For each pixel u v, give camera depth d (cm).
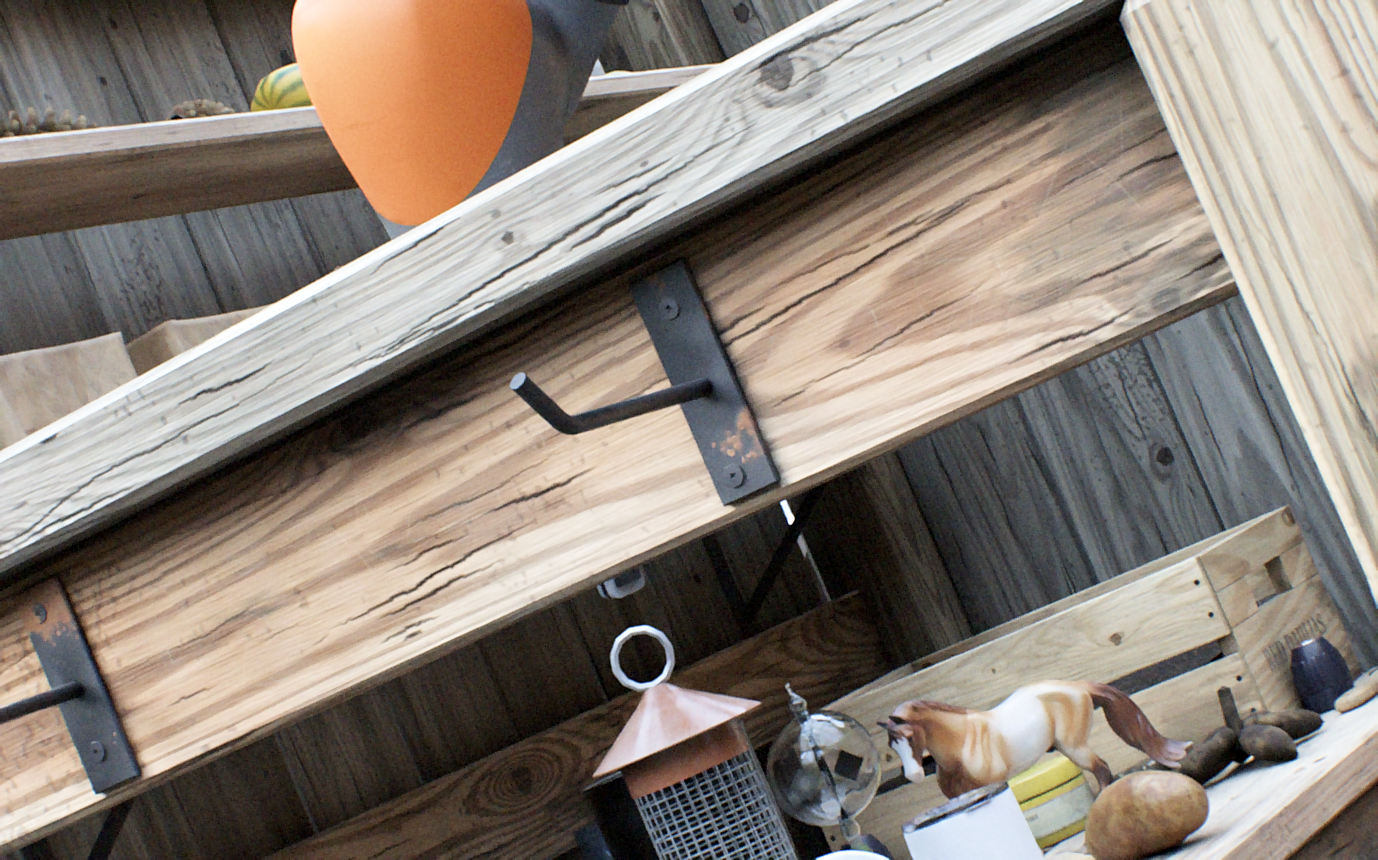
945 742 235.8
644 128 103.3
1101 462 303.9
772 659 290.1
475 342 110.4
